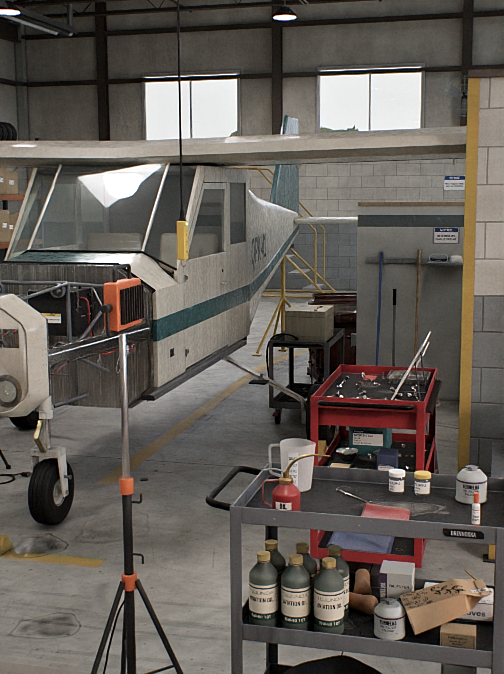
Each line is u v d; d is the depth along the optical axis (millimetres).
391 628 2774
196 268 5770
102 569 4591
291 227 10100
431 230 8010
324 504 2898
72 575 4522
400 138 5442
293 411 7825
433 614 2775
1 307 4154
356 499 2942
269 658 3299
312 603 2930
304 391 7925
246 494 2908
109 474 6123
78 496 5689
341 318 8704
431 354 8165
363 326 8278
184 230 3648
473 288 5281
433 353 8159
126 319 2962
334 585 2785
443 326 8103
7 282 4927
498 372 5318
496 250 5222
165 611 4129
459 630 2737
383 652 2701
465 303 5304
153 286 5127
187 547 4866
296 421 7488
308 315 7418
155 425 7391
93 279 5150
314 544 4350
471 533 2583
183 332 5570
